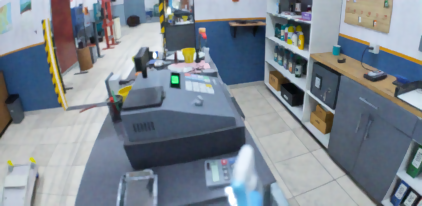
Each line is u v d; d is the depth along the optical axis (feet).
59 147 4.837
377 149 4.314
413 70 4.481
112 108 2.515
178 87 2.236
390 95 3.989
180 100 1.990
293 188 5.118
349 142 5.200
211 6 8.751
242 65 10.397
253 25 9.911
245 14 9.550
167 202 1.490
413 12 4.253
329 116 6.779
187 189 1.663
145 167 1.785
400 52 4.776
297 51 7.550
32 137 4.595
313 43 6.548
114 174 1.625
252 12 9.659
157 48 17.578
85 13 20.252
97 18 23.376
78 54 11.193
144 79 2.288
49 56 5.892
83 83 9.846
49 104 6.369
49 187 3.206
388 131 4.009
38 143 4.501
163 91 1.968
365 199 4.688
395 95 3.887
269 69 10.501
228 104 2.305
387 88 4.316
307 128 7.289
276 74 10.069
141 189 1.546
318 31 6.471
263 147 6.644
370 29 5.592
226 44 9.670
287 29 8.580
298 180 5.386
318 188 5.118
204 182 1.769
